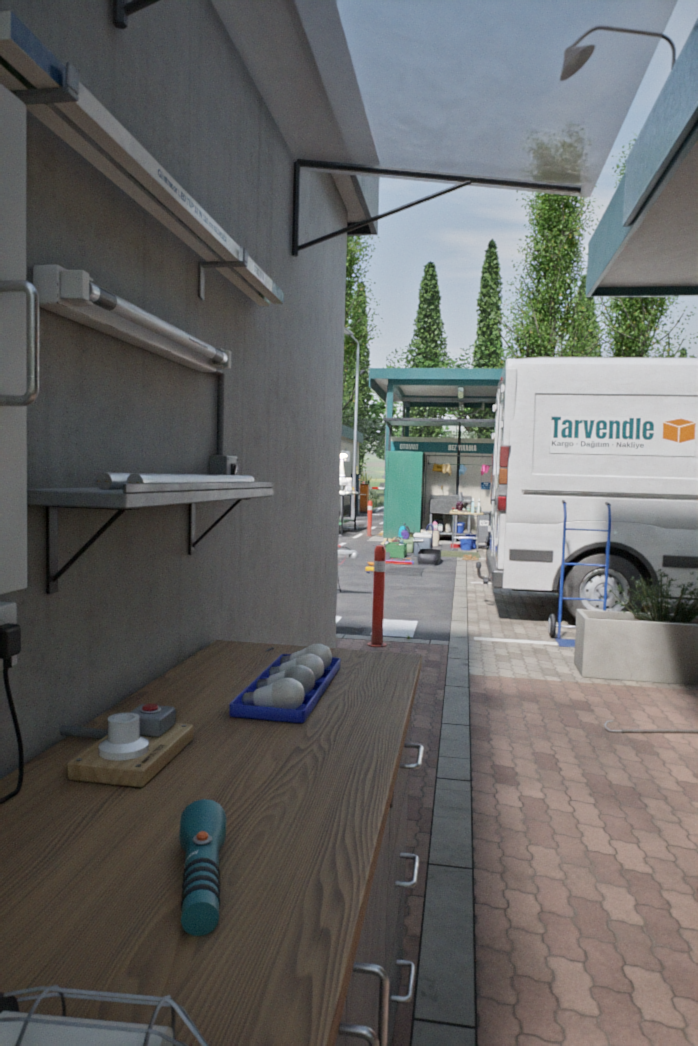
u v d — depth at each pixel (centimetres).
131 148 107.2
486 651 536.1
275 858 77.1
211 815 76.5
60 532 109.6
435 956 191.4
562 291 2565.6
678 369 602.5
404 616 662.7
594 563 618.1
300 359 261.3
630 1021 169.7
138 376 133.5
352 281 2686.5
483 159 218.2
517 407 622.4
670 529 604.6
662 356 2452.5
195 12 152.4
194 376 160.8
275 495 234.3
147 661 142.4
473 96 183.1
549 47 157.7
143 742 98.8
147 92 132.0
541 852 247.0
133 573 134.8
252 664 155.5
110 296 106.8
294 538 263.4
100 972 58.7
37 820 83.8
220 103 169.6
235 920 66.2
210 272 167.9
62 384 108.5
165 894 69.9
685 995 178.8
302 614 282.0
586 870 236.2
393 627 612.1
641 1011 173.0
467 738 354.6
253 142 195.9
